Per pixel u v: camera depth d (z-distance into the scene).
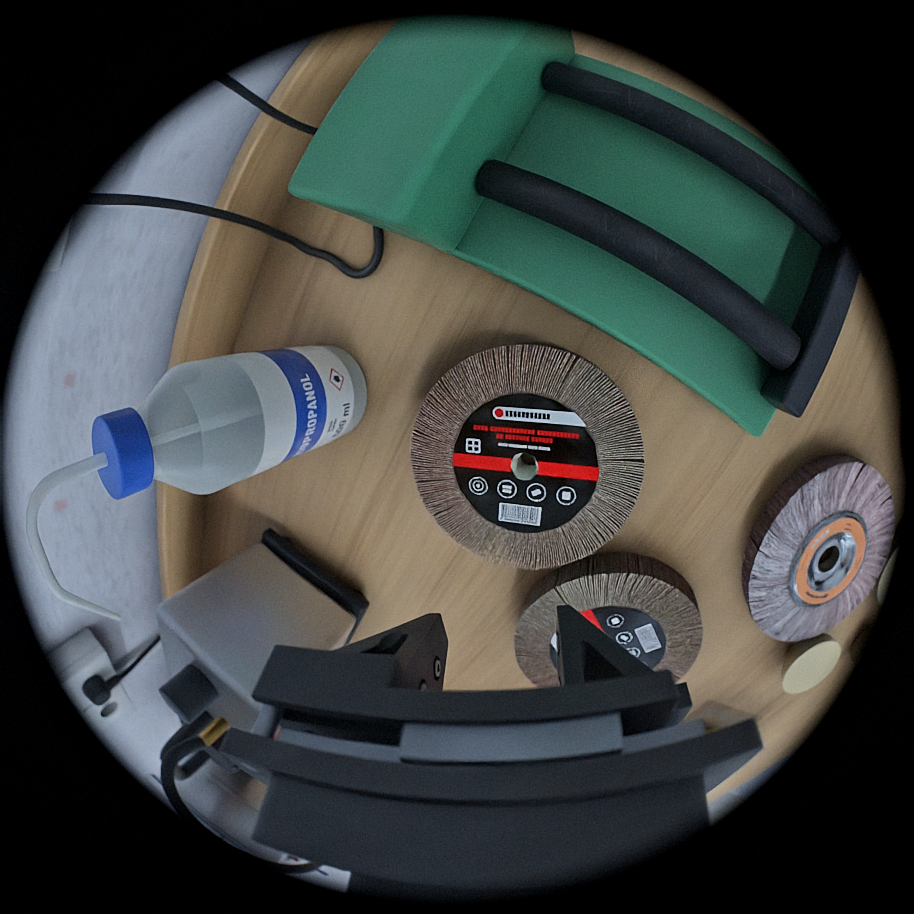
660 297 0.169
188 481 0.157
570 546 0.226
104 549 0.277
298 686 0.072
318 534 0.325
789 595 0.186
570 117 0.149
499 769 0.051
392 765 0.054
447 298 0.235
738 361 0.163
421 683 0.092
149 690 0.433
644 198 0.154
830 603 0.173
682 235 0.154
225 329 0.279
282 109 0.172
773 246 0.135
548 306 0.217
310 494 0.315
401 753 0.058
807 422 0.177
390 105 0.116
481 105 0.116
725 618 0.228
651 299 0.171
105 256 0.157
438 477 0.241
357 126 0.123
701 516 0.219
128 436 0.122
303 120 0.195
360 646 0.097
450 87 0.107
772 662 0.220
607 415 0.200
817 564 0.177
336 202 0.139
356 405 0.259
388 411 0.270
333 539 0.320
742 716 0.241
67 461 0.203
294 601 0.279
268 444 0.187
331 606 0.293
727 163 0.113
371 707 0.066
